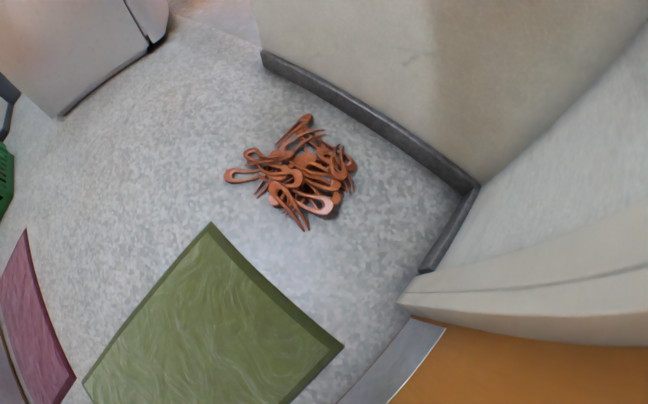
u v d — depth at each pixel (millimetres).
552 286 98
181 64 682
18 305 360
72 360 336
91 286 415
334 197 467
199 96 612
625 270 53
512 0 167
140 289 419
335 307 410
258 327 389
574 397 56
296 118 564
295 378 354
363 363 369
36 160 583
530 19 168
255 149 517
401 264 434
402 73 377
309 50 487
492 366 135
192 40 739
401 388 224
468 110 336
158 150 548
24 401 224
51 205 502
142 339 370
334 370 366
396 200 481
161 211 485
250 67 646
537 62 199
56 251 445
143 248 453
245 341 379
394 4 280
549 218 155
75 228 472
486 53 245
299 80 584
